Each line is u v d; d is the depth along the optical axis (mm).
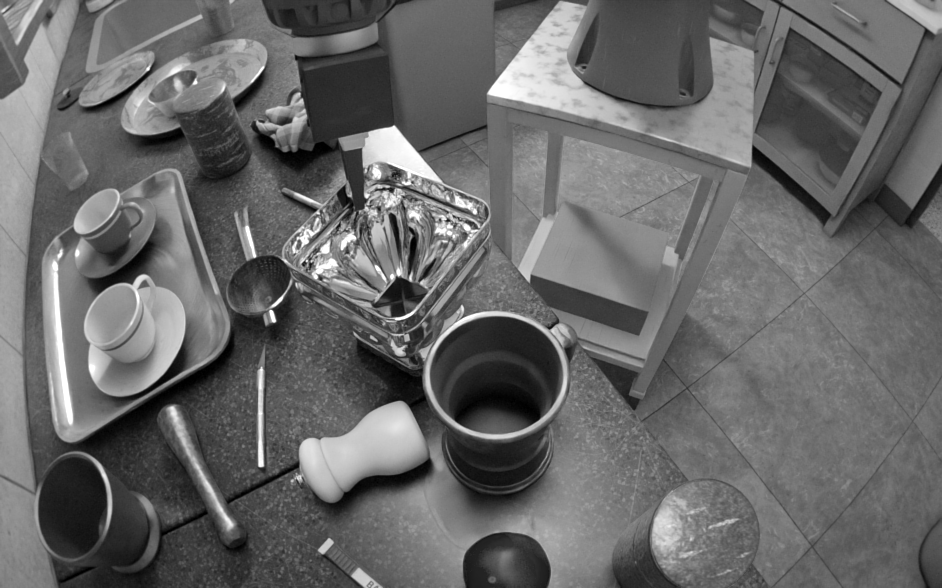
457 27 1545
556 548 397
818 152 1710
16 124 657
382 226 490
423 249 486
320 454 392
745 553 279
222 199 628
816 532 1095
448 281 385
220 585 374
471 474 409
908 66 1027
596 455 440
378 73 339
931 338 1382
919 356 1349
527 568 333
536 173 1802
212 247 583
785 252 1594
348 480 396
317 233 425
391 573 388
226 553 391
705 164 687
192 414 465
